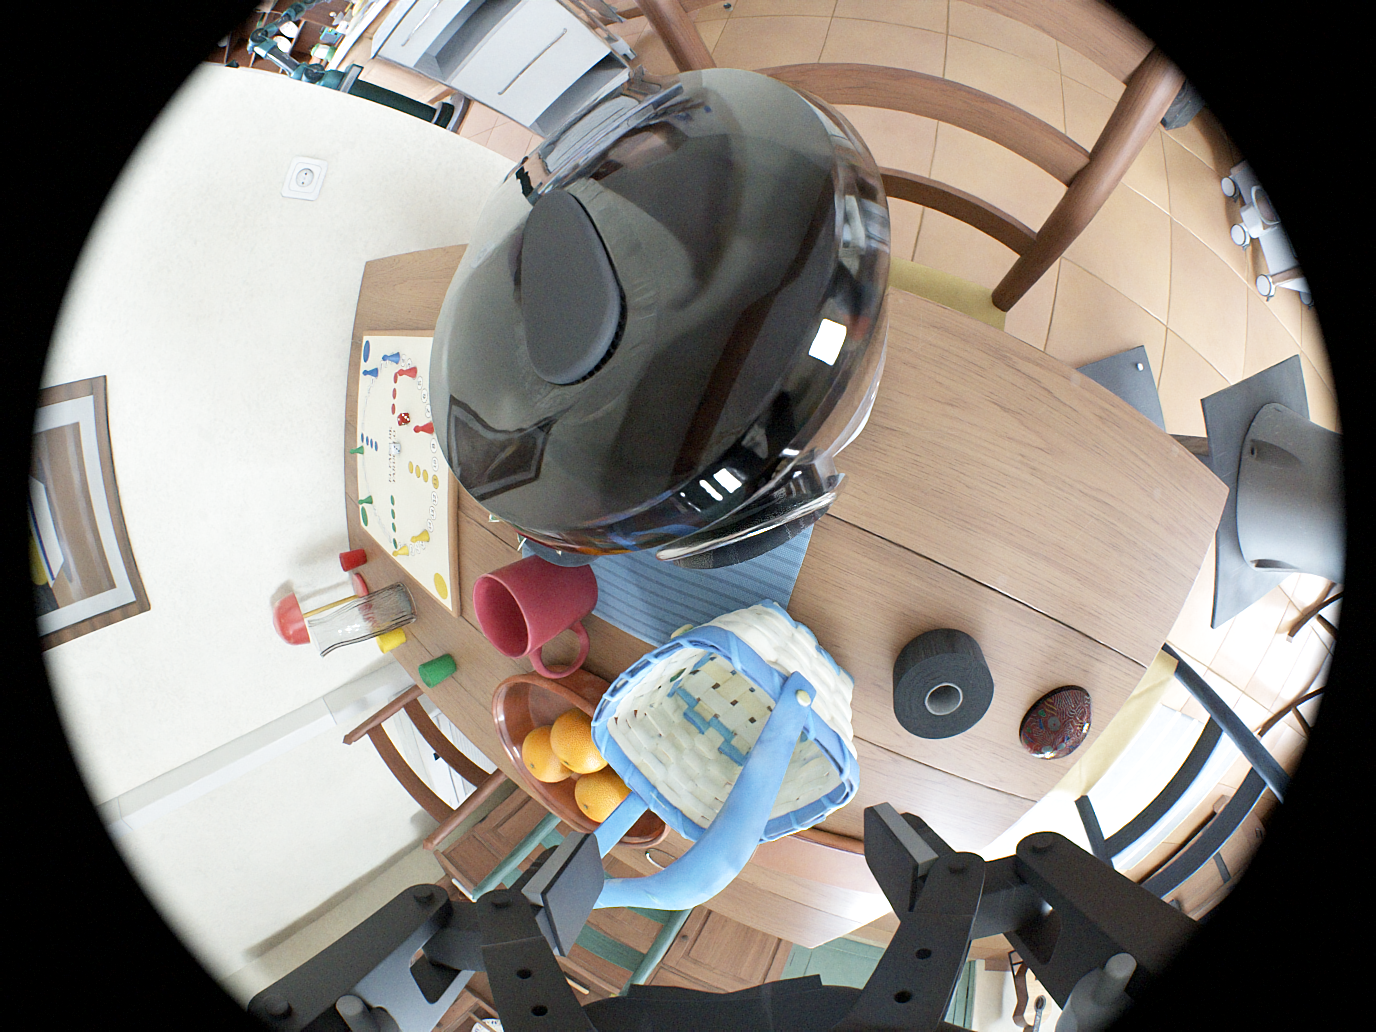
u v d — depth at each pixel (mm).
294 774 639
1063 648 209
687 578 341
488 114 1224
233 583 473
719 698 350
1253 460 131
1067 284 590
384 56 358
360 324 560
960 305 431
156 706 243
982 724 248
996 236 287
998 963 855
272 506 544
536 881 64
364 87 765
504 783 1833
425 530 507
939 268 748
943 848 59
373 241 531
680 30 157
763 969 882
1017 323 690
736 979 837
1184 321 401
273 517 551
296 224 361
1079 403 180
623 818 254
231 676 467
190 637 362
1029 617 222
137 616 228
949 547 244
